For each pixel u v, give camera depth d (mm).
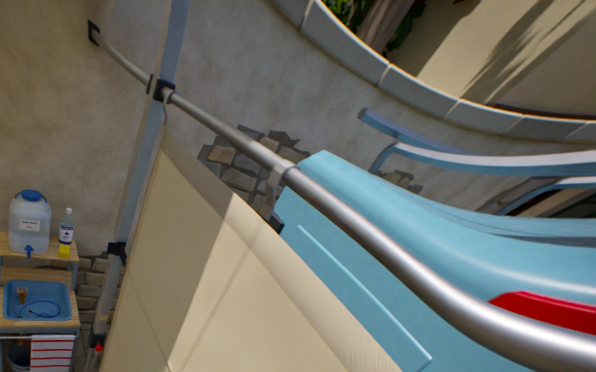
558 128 2802
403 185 2656
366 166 2367
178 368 667
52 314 1921
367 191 782
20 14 1294
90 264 2260
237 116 1802
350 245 773
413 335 638
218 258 527
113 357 1081
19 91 1399
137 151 783
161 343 736
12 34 1311
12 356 2052
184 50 1478
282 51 1627
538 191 1405
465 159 816
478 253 596
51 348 1782
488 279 566
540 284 542
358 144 2191
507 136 2667
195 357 604
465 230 628
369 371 299
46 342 1734
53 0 1294
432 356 603
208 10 1431
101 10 1331
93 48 1379
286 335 396
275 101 1792
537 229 902
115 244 959
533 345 208
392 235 693
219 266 525
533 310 516
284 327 399
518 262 568
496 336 216
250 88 1699
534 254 568
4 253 1648
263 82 1695
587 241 666
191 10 1412
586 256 549
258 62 1619
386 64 1868
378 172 2456
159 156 715
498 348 217
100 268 2293
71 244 1921
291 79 1729
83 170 1761
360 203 771
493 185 3078
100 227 2068
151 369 793
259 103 1775
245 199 2263
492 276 567
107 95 1512
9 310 1818
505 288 551
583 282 531
